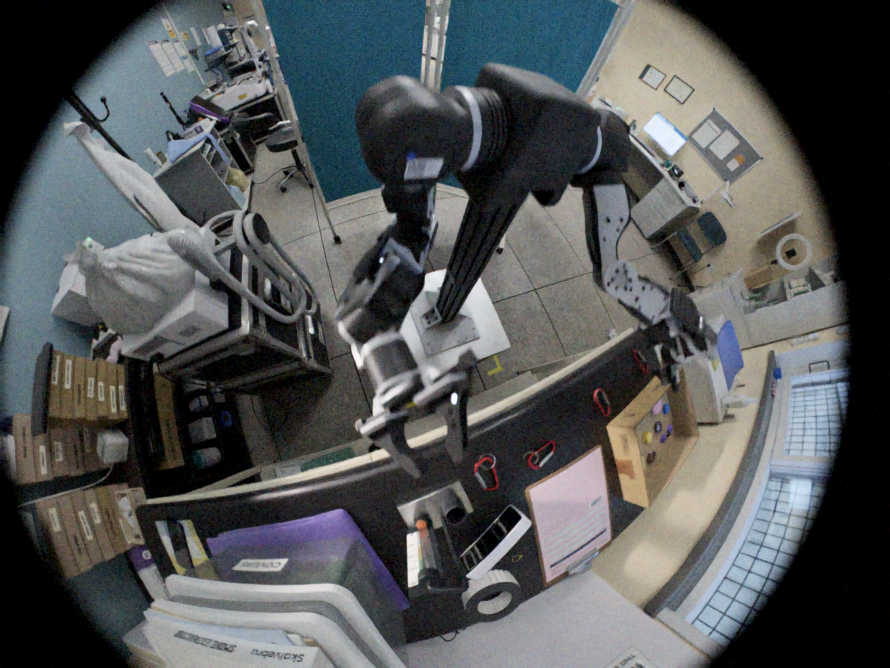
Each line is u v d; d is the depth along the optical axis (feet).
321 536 1.038
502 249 4.661
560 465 1.262
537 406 1.354
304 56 1.160
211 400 3.094
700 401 1.774
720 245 3.649
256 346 1.905
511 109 0.449
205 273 1.216
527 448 1.286
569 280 4.955
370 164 0.534
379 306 0.914
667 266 5.721
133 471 1.188
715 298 2.527
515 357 4.393
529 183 0.698
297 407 3.930
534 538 1.128
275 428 3.797
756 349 1.659
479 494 1.206
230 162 3.967
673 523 1.006
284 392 3.976
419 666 0.682
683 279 5.713
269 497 1.119
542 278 4.893
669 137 3.336
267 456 3.646
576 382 1.407
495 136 0.506
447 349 2.753
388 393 0.744
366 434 0.780
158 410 1.902
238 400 3.853
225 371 2.189
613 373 1.439
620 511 1.164
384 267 0.859
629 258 5.466
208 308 1.330
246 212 4.811
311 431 3.846
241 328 1.594
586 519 1.148
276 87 4.585
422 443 1.477
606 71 3.712
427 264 4.767
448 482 1.219
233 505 1.062
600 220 0.766
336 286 4.540
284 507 1.105
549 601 0.949
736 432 1.122
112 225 1.742
